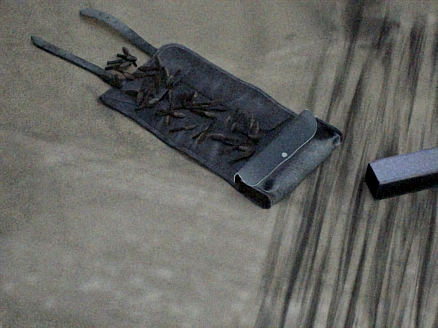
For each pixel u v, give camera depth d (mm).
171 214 2155
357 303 2069
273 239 2138
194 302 2047
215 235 2134
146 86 2325
